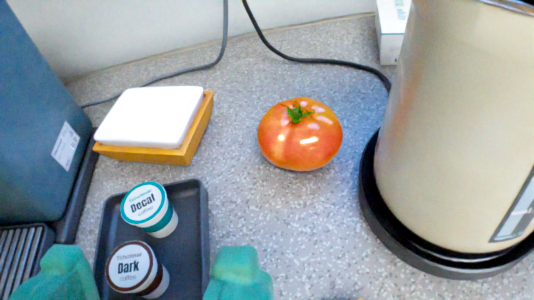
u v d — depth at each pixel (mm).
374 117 358
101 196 354
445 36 135
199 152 371
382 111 362
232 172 344
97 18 469
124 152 343
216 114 407
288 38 491
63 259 113
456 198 183
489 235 193
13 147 253
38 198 277
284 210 304
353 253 265
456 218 194
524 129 132
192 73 476
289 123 296
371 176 295
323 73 422
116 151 345
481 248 206
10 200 268
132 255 248
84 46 504
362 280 249
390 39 380
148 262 242
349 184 309
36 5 432
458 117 152
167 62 510
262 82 432
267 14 498
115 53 523
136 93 393
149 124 384
